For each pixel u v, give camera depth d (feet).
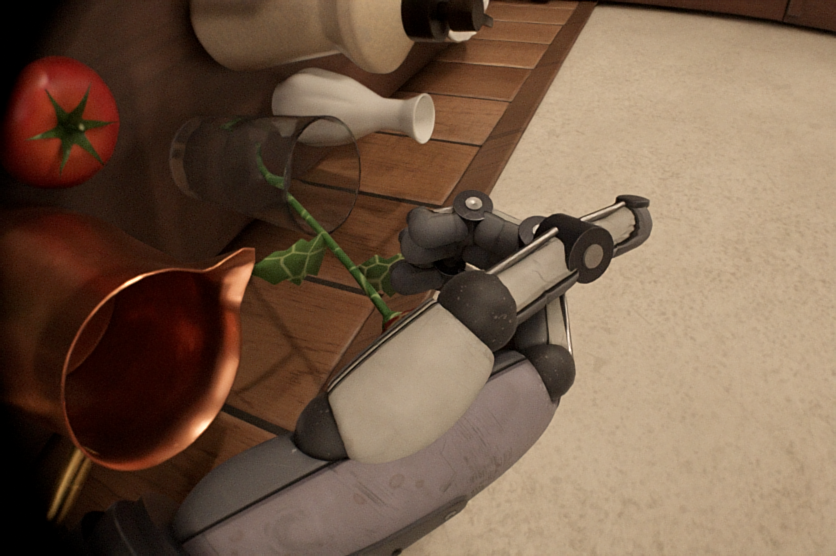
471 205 0.410
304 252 0.658
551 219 0.349
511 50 1.921
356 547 0.257
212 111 0.890
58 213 0.511
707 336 0.826
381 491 0.259
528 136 1.398
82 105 0.517
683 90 1.616
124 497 0.619
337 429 0.268
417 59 1.692
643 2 2.381
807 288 0.897
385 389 0.267
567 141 1.366
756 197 1.129
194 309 0.612
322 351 0.817
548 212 1.117
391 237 1.044
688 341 0.821
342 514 0.249
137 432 0.525
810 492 0.607
